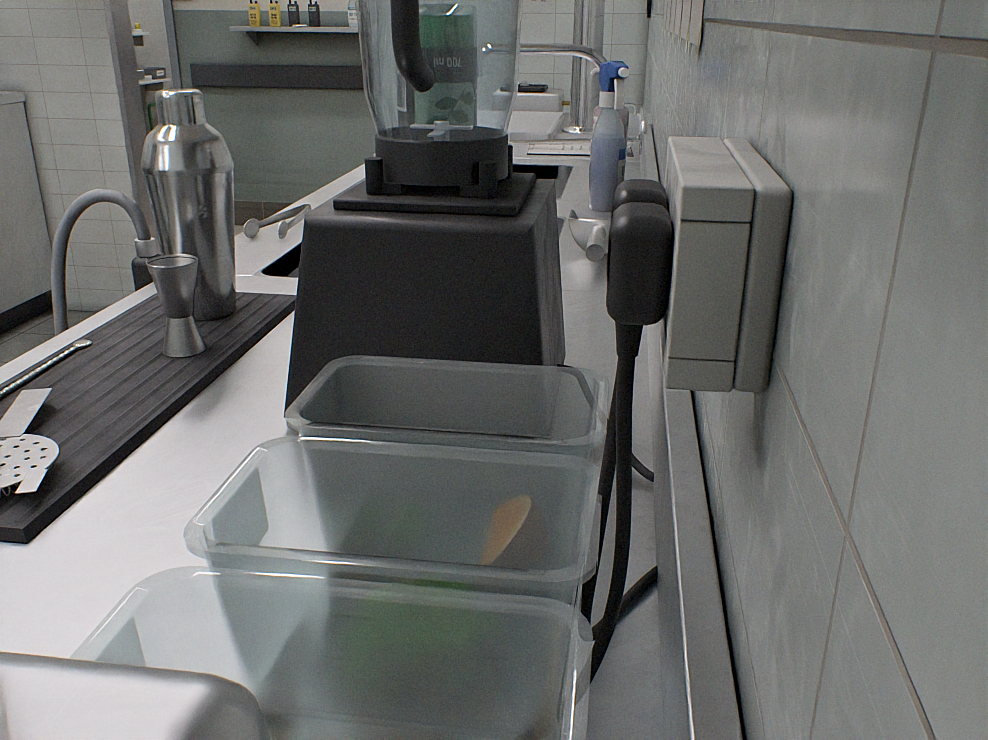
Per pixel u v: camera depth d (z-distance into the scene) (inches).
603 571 20.54
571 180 68.30
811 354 9.38
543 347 25.47
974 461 5.07
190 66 197.59
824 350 8.81
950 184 5.69
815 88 10.00
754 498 12.42
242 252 47.40
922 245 6.15
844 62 8.72
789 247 10.95
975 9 5.46
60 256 43.02
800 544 9.37
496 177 25.46
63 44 133.91
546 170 75.69
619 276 12.21
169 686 5.87
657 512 21.57
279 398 29.60
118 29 132.95
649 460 25.65
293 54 194.23
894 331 6.65
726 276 11.30
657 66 69.95
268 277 43.00
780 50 12.51
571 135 93.22
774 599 10.59
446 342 25.43
